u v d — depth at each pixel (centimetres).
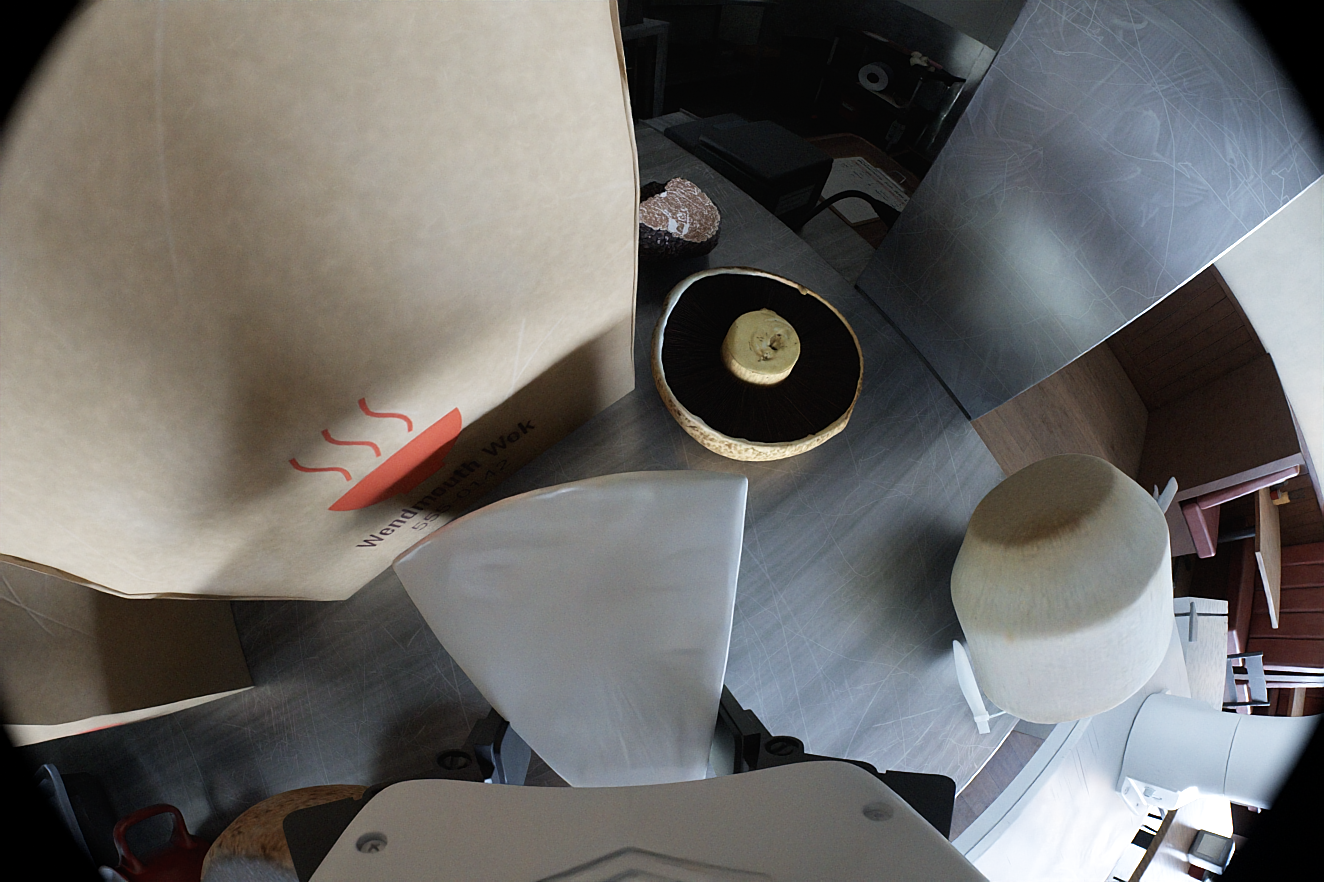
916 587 18.0
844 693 16.0
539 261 9.3
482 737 8.0
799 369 19.2
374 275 6.3
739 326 18.4
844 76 177.4
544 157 7.1
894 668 16.4
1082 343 12.6
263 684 13.0
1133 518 7.9
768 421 18.2
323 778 11.5
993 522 13.5
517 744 9.5
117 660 5.2
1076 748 19.0
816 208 34.0
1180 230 5.7
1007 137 10.6
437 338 8.7
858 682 16.2
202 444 5.0
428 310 7.8
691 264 24.7
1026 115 9.1
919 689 15.9
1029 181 11.0
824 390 19.0
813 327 20.3
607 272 11.8
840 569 18.4
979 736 14.4
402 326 7.6
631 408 20.9
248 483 6.6
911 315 22.5
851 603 17.7
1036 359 15.7
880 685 16.1
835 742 14.9
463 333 9.3
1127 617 6.7
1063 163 9.0
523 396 14.1
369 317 6.9
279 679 13.4
